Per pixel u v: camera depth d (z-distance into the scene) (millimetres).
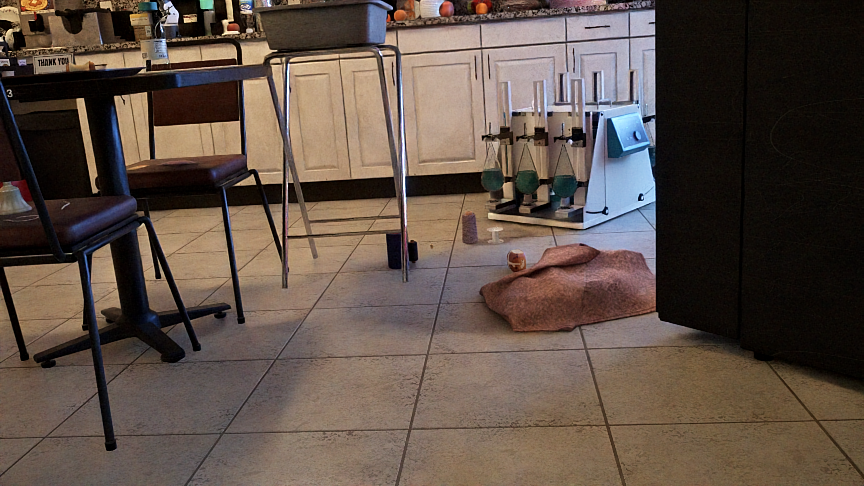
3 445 1648
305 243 3267
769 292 1704
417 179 4126
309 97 3997
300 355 2028
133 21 4395
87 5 4596
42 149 4259
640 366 1805
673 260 1879
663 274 1910
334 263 2915
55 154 4263
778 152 1623
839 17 1477
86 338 2125
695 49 1719
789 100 1583
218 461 1514
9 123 1440
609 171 3211
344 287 2600
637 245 2848
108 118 2060
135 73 1954
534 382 1762
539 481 1362
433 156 4012
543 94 3183
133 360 2084
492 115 3932
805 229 1613
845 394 1596
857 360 1586
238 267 2958
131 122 4118
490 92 3905
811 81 1541
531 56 3843
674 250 1871
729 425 1506
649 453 1427
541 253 2838
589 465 1401
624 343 1947
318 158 4072
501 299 2212
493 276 2598
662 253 1899
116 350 2166
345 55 3927
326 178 4094
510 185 3405
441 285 2541
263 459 1509
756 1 1592
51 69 2110
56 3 4267
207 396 1818
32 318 2517
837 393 1603
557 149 3260
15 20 4550
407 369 1888
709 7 1674
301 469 1462
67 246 1613
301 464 1480
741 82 1653
